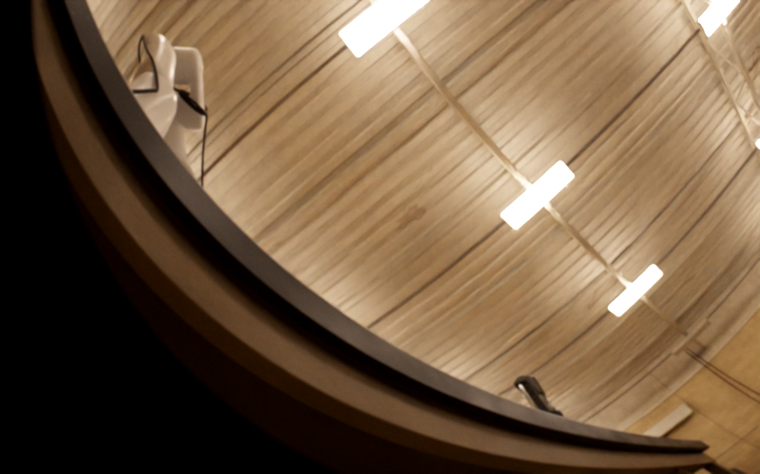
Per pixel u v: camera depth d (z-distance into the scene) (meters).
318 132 6.108
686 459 0.601
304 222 5.961
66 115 0.152
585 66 8.294
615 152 8.627
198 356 0.244
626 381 9.371
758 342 8.461
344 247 6.218
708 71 9.729
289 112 5.937
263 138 5.714
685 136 9.527
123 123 0.235
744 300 10.067
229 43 5.477
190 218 0.264
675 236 9.593
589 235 8.479
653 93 9.052
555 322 8.219
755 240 11.346
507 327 7.686
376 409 0.271
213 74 5.301
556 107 7.989
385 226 6.584
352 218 6.315
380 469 0.342
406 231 6.741
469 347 7.267
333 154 6.256
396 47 6.733
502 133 7.527
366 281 6.358
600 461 0.432
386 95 6.620
